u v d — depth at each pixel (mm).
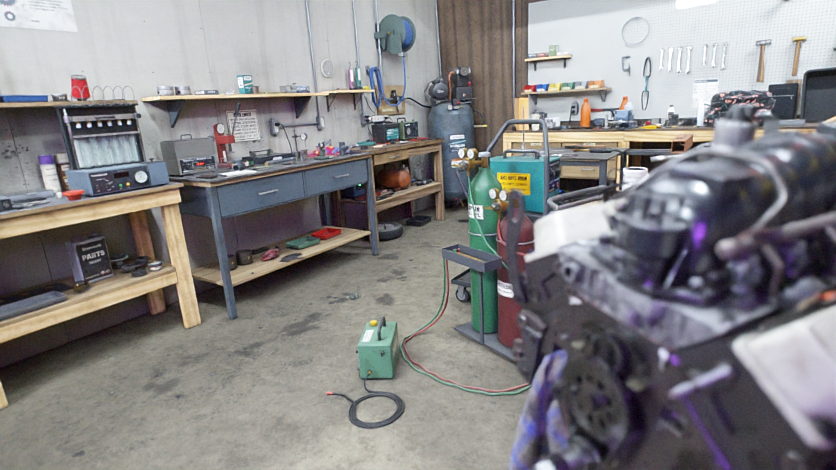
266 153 3887
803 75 3879
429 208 5949
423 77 5593
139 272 2730
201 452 1868
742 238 598
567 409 809
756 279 596
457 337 2661
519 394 2118
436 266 3832
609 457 735
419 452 1801
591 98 4926
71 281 2723
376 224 4330
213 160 3202
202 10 3326
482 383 2216
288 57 3971
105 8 2838
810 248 723
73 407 2212
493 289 2524
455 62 5706
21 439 2008
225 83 3526
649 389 685
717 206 637
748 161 685
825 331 510
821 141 735
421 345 2596
